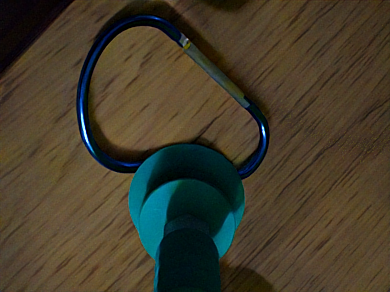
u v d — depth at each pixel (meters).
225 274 0.342
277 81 0.338
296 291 0.365
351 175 0.370
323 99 0.353
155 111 0.310
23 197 0.288
